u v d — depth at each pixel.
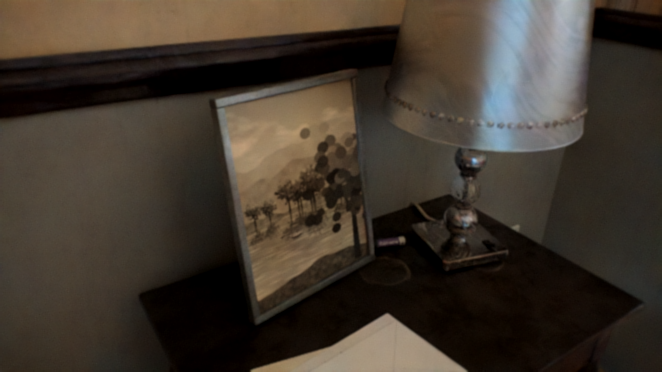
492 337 0.681
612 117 1.194
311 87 0.692
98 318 0.766
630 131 1.166
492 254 0.823
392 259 0.835
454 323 0.703
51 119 0.626
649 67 1.103
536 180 1.297
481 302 0.745
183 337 0.664
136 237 0.749
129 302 0.784
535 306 0.741
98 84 0.624
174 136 0.722
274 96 0.653
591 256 1.317
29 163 0.632
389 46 0.848
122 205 0.719
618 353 1.314
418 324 0.699
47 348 0.739
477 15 0.604
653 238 1.176
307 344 0.660
